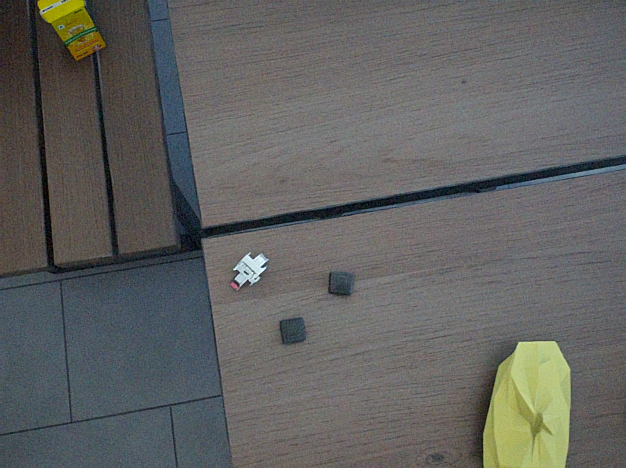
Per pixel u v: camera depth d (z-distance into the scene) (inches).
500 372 20.07
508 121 23.08
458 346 20.80
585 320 21.10
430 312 21.08
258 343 20.72
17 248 33.84
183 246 51.34
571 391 20.48
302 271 21.37
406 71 23.47
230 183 22.17
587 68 23.72
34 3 38.82
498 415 19.24
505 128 23.00
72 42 35.16
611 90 23.52
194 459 47.83
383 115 23.00
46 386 49.05
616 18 24.31
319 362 20.59
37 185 34.79
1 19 37.44
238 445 19.88
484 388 20.46
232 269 21.35
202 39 23.56
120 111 36.02
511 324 21.02
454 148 22.75
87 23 34.49
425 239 21.74
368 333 20.86
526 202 22.15
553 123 23.11
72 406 48.70
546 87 23.47
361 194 22.21
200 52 23.42
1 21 37.41
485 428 19.45
